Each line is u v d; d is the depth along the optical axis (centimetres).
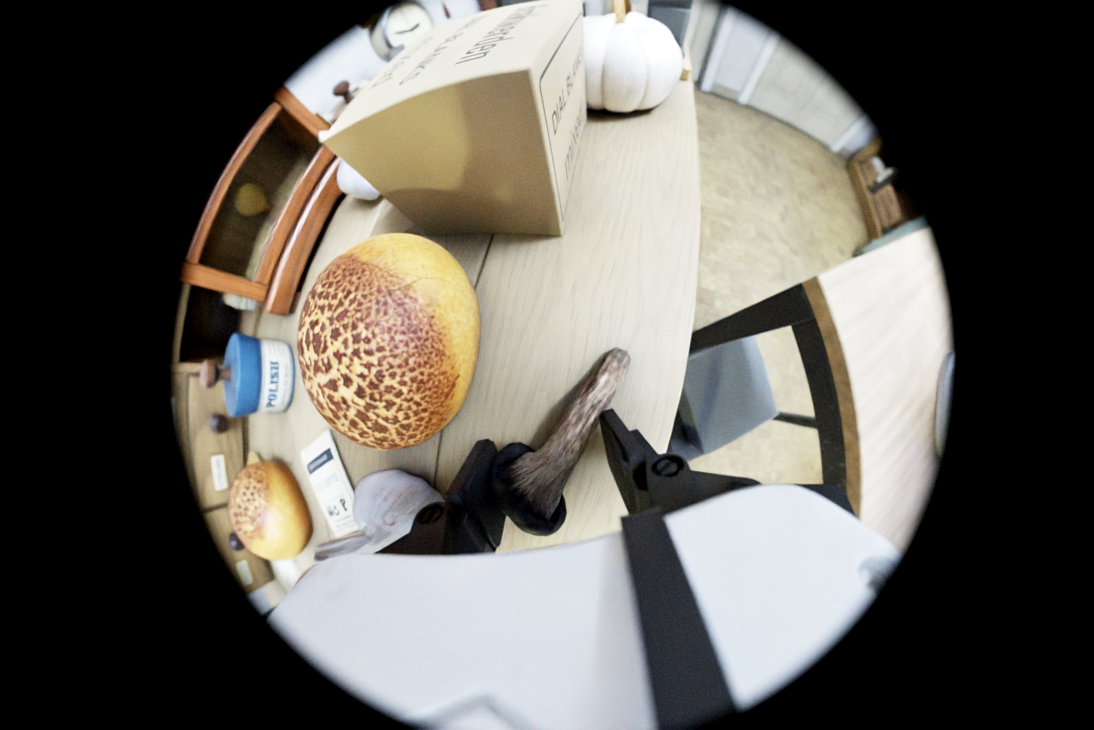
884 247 8.5
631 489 6.5
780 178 81.5
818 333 11.0
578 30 5.3
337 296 6.0
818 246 77.0
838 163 75.6
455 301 8.6
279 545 9.0
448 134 5.7
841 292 9.2
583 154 12.8
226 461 11.9
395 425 7.5
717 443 55.8
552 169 7.7
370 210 14.7
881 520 7.0
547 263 12.3
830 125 61.4
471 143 6.2
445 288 8.3
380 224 14.3
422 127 5.2
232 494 7.9
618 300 11.8
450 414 9.5
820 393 11.8
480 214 10.9
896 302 8.2
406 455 12.5
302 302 15.1
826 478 11.5
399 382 7.0
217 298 13.6
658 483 5.0
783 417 56.6
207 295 11.9
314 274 15.1
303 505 13.0
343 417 6.6
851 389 8.9
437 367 8.0
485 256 13.0
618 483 8.2
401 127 5.1
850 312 9.0
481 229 12.4
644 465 6.2
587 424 9.4
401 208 10.1
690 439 63.8
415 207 10.1
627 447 6.6
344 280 6.2
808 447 72.0
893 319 8.2
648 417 11.2
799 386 75.1
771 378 77.4
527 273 12.4
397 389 7.0
